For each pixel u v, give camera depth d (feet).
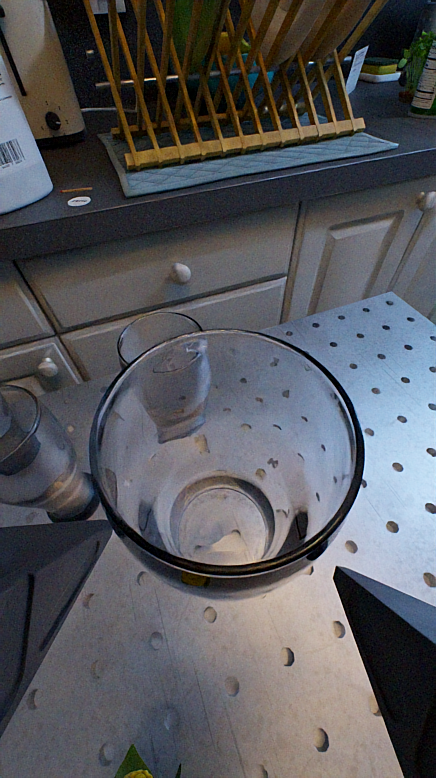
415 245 2.177
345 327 1.653
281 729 0.758
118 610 0.918
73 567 0.247
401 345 1.555
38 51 1.542
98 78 2.379
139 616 0.907
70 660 0.852
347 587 0.310
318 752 0.733
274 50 1.463
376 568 0.961
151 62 1.445
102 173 1.533
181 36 1.478
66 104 1.722
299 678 0.813
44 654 0.223
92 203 1.306
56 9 2.074
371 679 0.247
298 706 0.781
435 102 1.877
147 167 1.509
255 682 0.811
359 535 1.021
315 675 0.816
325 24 1.411
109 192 1.376
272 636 0.868
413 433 1.247
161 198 1.315
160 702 0.794
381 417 1.299
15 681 0.193
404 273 2.363
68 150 1.797
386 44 2.878
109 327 1.783
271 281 1.970
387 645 0.237
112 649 0.863
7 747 0.755
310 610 0.902
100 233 1.328
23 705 0.800
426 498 1.087
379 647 0.249
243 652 0.849
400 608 0.246
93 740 0.757
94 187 1.420
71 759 0.740
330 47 1.468
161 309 1.830
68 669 0.840
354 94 2.480
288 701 0.787
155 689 0.810
